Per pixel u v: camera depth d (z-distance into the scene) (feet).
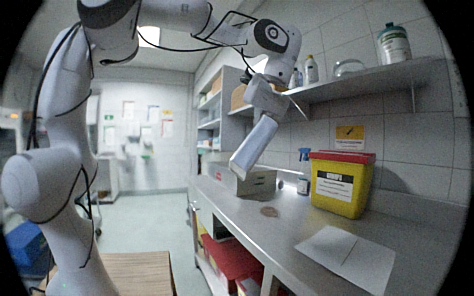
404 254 0.710
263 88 1.289
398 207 1.321
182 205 9.648
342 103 2.149
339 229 1.326
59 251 0.516
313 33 2.423
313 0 2.203
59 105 0.521
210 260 3.591
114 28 0.585
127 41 0.761
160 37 6.740
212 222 2.316
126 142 9.875
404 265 0.611
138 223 6.610
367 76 1.273
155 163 11.105
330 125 2.403
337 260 0.892
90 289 0.620
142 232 5.906
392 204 1.404
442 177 0.841
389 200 1.449
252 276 2.487
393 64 0.935
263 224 1.617
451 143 0.737
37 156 0.405
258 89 1.241
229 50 5.973
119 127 9.506
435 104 0.873
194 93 11.750
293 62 1.274
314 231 1.388
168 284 1.149
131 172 10.215
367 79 1.336
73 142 0.704
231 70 4.593
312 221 1.611
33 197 0.347
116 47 0.733
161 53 8.383
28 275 1.272
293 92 2.295
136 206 8.580
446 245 0.539
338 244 1.087
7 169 0.261
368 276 0.649
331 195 1.788
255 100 1.280
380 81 1.274
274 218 1.758
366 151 1.831
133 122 9.674
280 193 2.769
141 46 7.208
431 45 0.739
